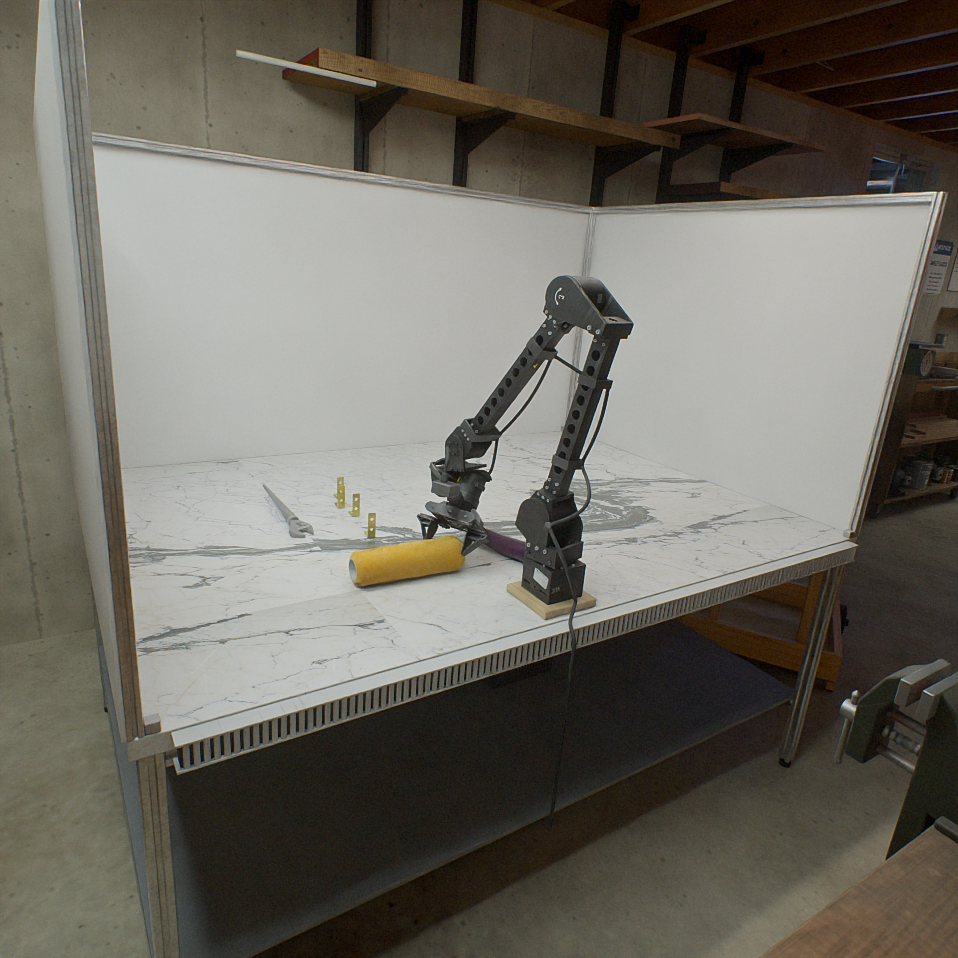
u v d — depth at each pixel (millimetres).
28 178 1910
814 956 310
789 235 1808
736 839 1675
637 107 2947
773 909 1493
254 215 1816
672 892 1516
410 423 2265
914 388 3844
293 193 1853
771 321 1878
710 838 1672
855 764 1975
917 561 3546
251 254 1840
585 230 2427
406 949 1345
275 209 1840
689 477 2145
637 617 1279
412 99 2268
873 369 1660
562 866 1561
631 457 2331
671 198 3090
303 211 1881
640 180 3073
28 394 2060
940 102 3592
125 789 1394
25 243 1950
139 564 1289
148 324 1753
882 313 1629
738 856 1625
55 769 1730
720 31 2857
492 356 2367
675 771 1891
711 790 1830
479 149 2612
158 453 1859
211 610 1146
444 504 1375
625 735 1675
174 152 1658
